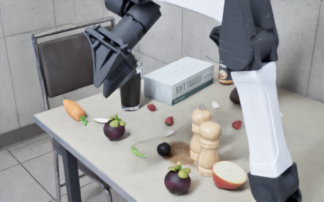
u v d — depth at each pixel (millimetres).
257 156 783
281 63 1465
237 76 748
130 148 1146
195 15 1722
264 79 735
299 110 1325
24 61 2447
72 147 1156
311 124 1248
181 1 793
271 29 750
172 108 1347
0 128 2491
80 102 1392
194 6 776
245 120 779
